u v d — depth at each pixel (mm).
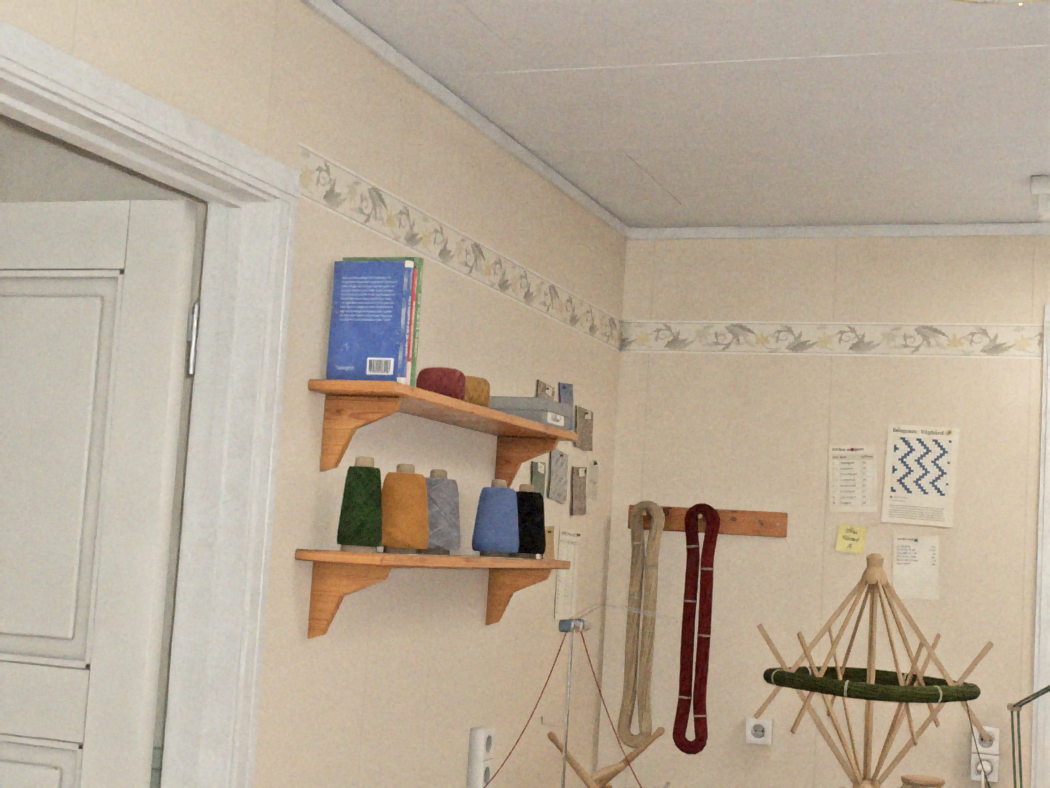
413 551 2932
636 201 4254
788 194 4064
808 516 4340
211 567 2582
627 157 3784
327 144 2814
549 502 4015
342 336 2796
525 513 3551
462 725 3493
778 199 4128
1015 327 4206
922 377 4276
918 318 4297
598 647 4448
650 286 4570
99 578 2605
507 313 3695
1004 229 4229
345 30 2846
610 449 4510
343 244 2884
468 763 3528
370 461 2785
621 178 4002
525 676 3877
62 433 2667
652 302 4562
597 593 4426
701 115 3384
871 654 3760
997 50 2846
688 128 3493
